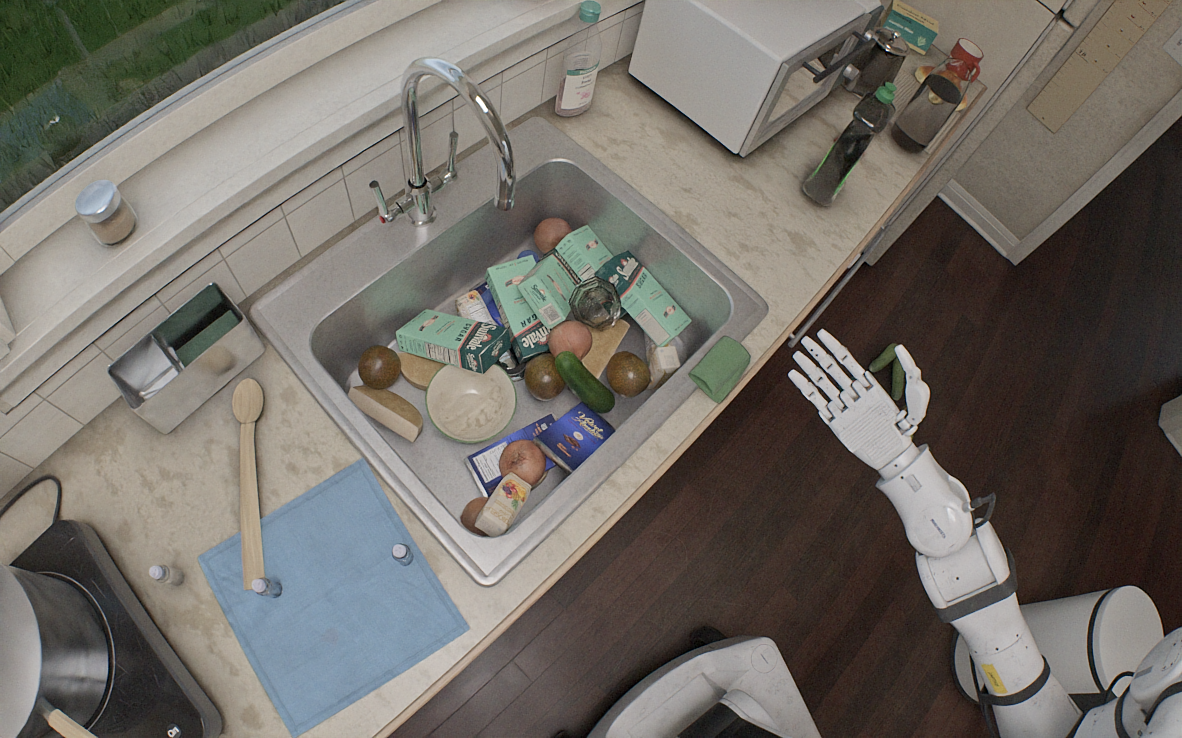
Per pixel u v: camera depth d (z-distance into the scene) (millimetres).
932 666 1587
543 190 1131
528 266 1109
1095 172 1761
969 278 2222
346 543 780
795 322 972
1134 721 394
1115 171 1684
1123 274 2373
